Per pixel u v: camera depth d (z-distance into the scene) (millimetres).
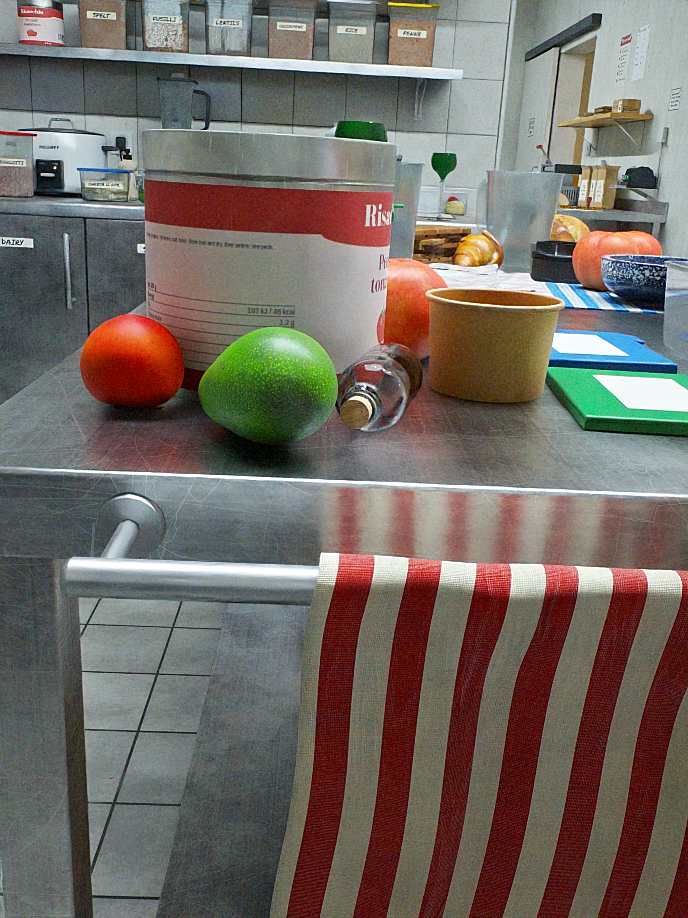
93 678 1833
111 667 1876
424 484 402
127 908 1274
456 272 735
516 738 367
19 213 2804
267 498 400
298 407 409
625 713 367
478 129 3413
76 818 493
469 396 556
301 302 499
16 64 3312
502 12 3288
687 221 4494
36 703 454
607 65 5898
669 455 465
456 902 391
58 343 2939
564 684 357
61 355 2952
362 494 400
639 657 357
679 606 346
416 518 404
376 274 531
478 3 3277
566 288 1165
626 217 4760
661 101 4914
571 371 616
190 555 408
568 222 1571
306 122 3394
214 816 1130
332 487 399
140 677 1846
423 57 3103
